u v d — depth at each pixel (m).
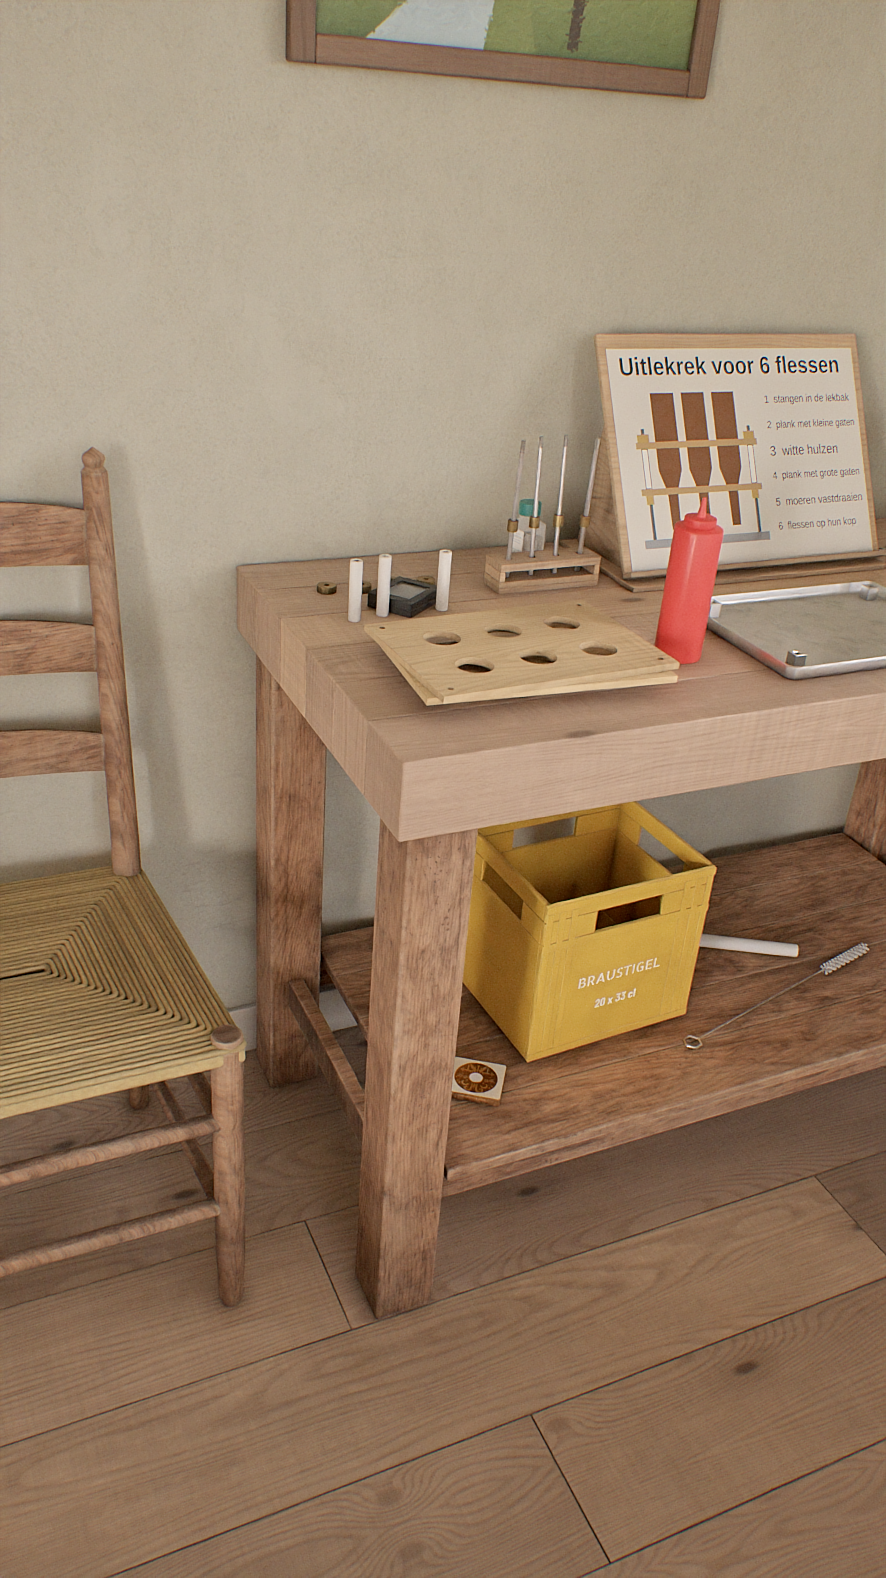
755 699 1.373
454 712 1.288
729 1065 1.755
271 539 1.650
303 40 1.366
